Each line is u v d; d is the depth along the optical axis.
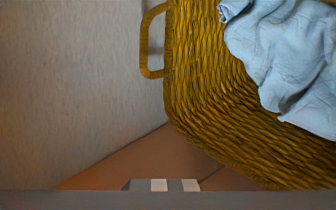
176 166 0.871
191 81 0.858
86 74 0.805
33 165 0.793
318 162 0.795
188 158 0.887
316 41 0.721
